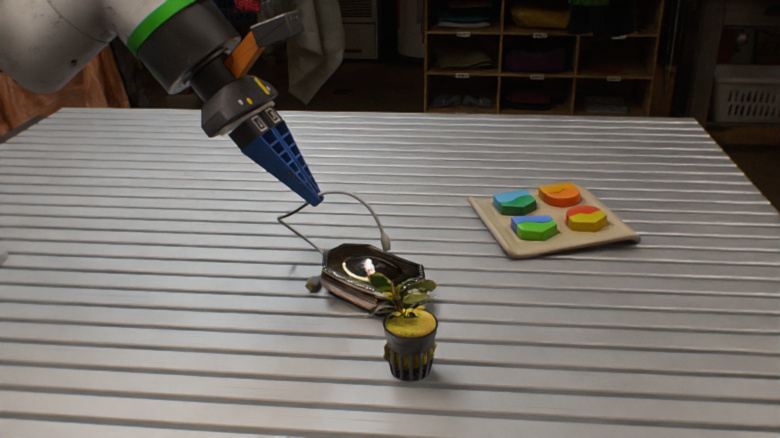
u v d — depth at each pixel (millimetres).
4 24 760
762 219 1036
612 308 837
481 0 3823
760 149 3929
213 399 701
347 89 5116
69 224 1050
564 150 1301
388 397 695
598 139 1352
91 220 1061
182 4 760
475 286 886
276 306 844
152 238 1006
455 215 1062
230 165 1254
